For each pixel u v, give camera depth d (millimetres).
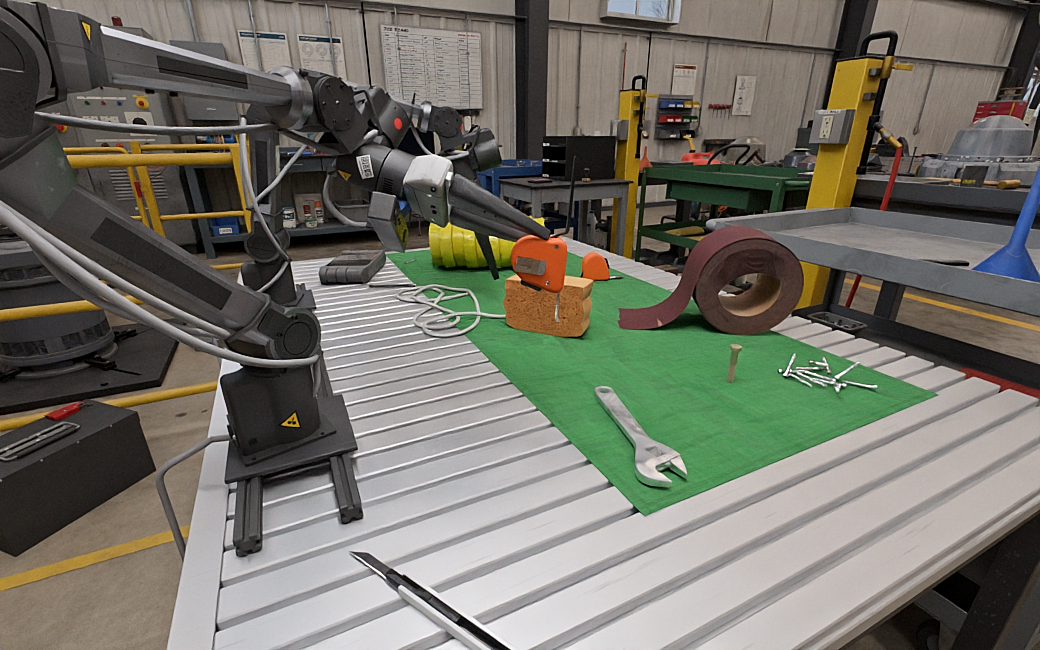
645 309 987
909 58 9092
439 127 898
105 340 2414
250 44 4726
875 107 1548
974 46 10059
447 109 890
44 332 2194
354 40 5110
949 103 10088
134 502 1536
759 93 7777
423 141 5455
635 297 1074
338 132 514
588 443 570
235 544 413
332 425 556
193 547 434
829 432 588
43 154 301
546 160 2781
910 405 645
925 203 1529
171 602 1206
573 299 831
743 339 853
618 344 836
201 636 357
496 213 547
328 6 4898
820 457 545
